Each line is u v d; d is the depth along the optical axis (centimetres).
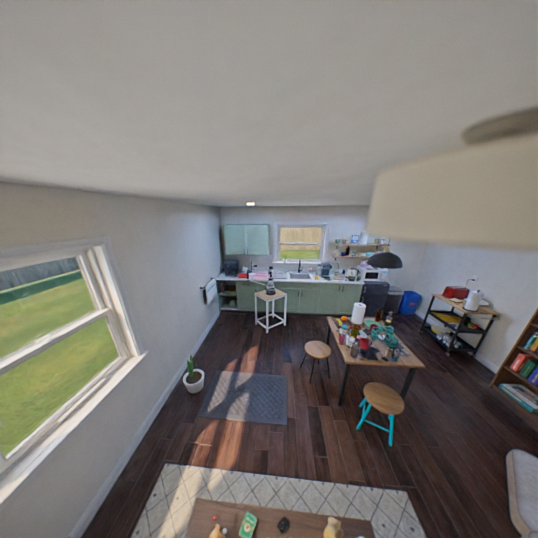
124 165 59.2
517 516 126.1
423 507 136.0
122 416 157.9
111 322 153.4
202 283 312.0
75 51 17.8
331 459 162.8
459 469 156.1
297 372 252.3
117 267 146.9
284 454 166.4
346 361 180.3
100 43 17.0
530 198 22.7
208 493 143.0
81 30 15.8
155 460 162.7
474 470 155.4
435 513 133.3
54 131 34.8
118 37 16.4
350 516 131.8
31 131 34.8
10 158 51.3
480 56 18.6
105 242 136.8
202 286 312.4
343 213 364.2
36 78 21.3
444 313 311.1
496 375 222.5
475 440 175.9
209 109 27.8
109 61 19.0
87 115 29.3
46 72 20.4
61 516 114.7
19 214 92.4
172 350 229.5
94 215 129.3
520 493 135.1
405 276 399.4
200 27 15.6
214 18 14.9
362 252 379.0
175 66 19.7
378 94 24.5
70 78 21.3
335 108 27.7
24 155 48.8
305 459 162.9
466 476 151.9
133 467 158.3
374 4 13.9
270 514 107.7
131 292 163.5
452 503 137.8
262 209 374.9
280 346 301.9
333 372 252.0
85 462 128.2
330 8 14.2
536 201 22.5
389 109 28.0
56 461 111.2
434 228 29.5
